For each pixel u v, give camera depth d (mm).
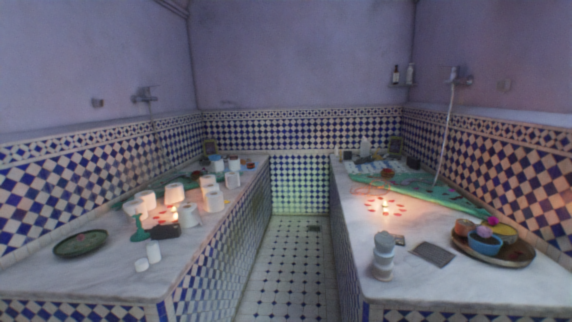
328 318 1642
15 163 1076
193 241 1186
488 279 887
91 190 1439
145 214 1427
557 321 802
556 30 1005
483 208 1374
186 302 1054
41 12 1234
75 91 1405
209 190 1596
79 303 920
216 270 1372
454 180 1660
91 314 928
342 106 2680
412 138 2372
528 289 837
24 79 1159
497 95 1334
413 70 2468
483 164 1375
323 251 2342
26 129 1165
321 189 2937
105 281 943
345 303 1405
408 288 859
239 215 1792
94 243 1139
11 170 1062
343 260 1494
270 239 2565
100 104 1513
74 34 1402
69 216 1310
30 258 1099
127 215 1349
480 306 796
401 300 819
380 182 1765
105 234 1216
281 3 2492
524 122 1107
